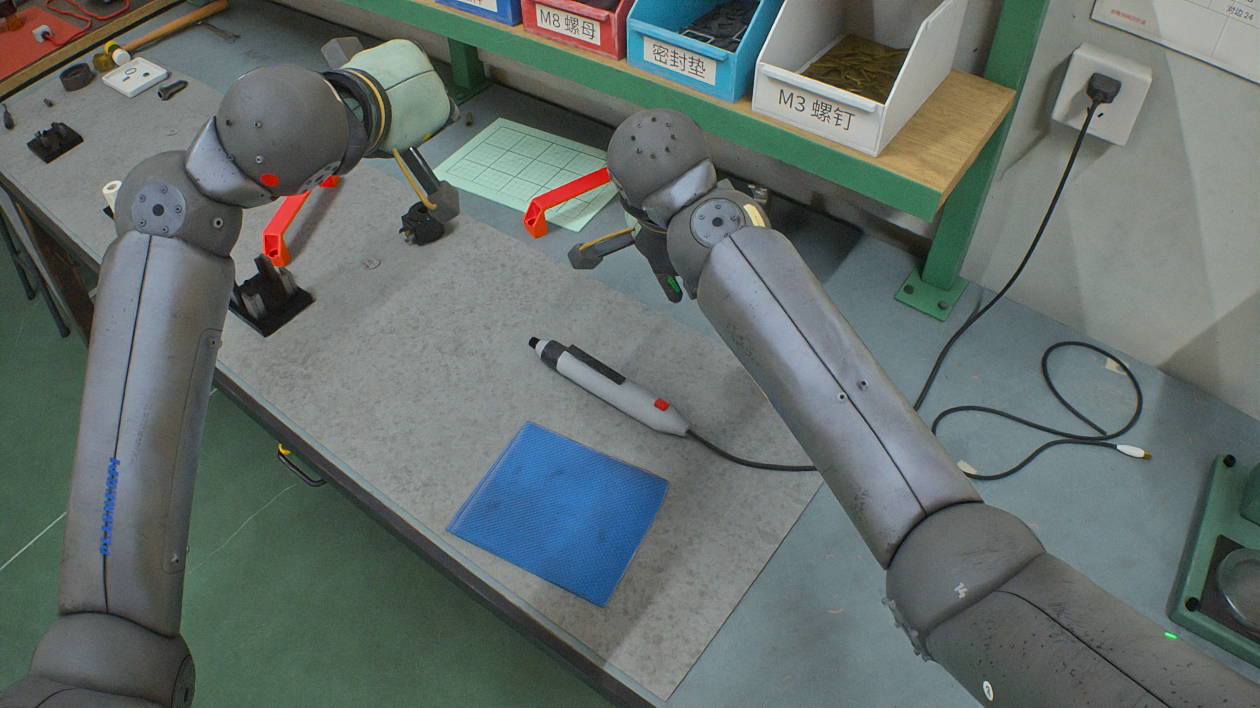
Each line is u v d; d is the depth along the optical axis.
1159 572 0.755
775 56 0.756
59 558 1.660
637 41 0.807
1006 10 0.758
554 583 0.773
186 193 0.422
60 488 1.787
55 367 2.050
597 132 1.283
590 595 0.758
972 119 0.764
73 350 2.092
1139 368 0.937
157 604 0.427
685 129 0.573
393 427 0.901
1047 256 0.989
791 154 0.754
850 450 0.485
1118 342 0.993
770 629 0.739
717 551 0.793
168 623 0.435
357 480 0.857
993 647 0.367
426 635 1.560
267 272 1.047
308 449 0.887
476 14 0.924
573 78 0.869
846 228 1.117
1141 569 0.759
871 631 0.734
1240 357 0.887
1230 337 0.882
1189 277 0.876
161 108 1.396
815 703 0.691
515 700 1.472
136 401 0.414
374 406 0.922
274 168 0.434
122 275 0.414
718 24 0.863
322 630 1.565
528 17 0.875
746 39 0.741
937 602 0.436
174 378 0.426
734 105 0.780
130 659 0.409
